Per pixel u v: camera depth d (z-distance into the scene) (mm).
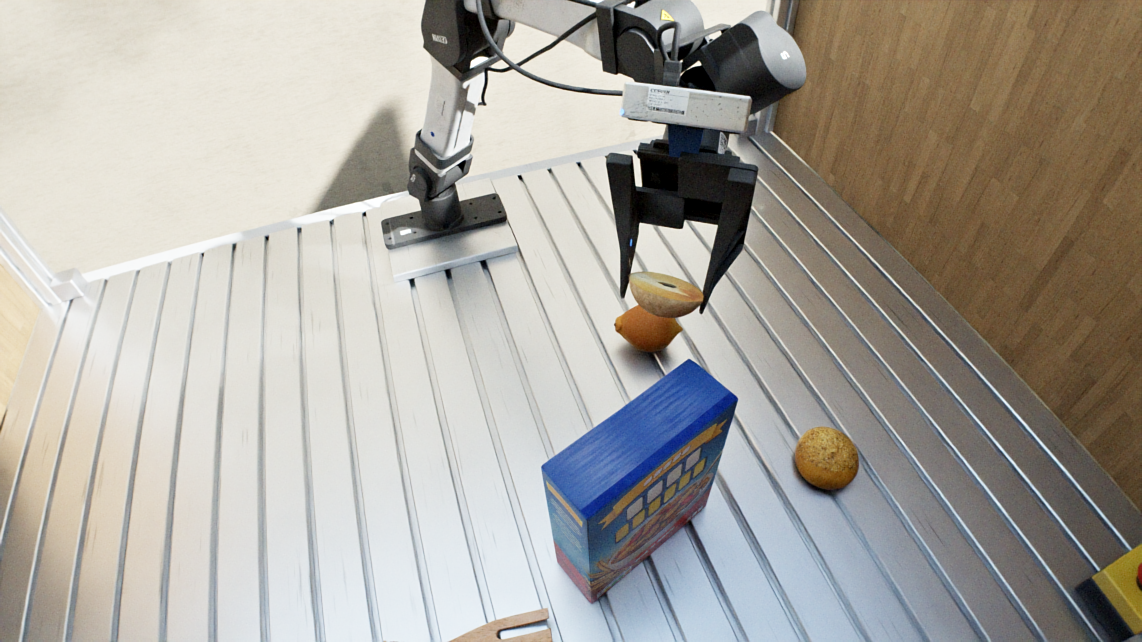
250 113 1217
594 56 540
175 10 1030
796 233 957
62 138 1103
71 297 907
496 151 1491
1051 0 574
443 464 699
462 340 826
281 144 1288
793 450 696
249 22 1094
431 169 838
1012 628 544
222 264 952
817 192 1029
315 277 922
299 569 615
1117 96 538
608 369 785
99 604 584
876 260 910
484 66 692
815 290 870
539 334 830
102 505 664
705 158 454
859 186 969
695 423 482
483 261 951
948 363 771
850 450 656
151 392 779
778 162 1094
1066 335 669
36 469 697
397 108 1325
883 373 765
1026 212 683
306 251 965
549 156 1554
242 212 1367
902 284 873
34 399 773
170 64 1092
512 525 646
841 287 873
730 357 792
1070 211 626
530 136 1493
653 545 602
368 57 1224
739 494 661
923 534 618
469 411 748
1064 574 575
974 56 691
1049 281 676
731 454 696
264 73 1171
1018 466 664
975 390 740
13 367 801
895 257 913
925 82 777
